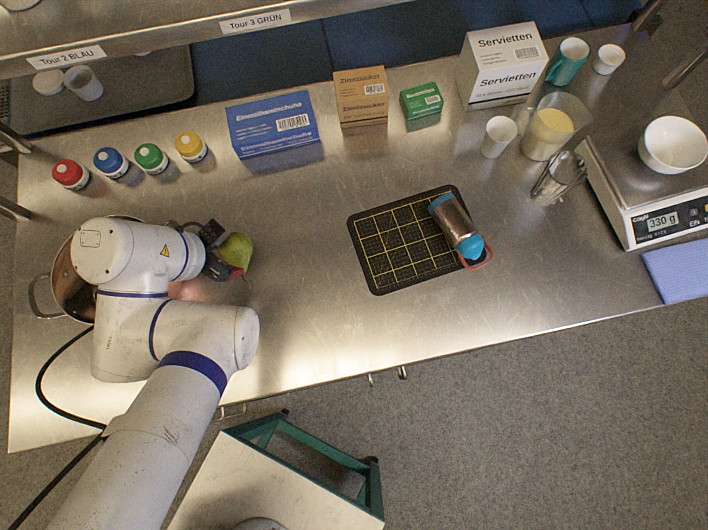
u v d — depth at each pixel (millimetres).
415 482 1629
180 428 464
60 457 1691
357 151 1053
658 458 1631
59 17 609
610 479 1614
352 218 995
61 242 1000
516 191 1008
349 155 1050
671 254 938
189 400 491
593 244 963
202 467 982
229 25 619
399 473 1640
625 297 924
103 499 381
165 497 421
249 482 970
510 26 971
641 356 1748
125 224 585
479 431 1678
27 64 609
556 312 918
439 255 962
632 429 1665
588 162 982
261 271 965
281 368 898
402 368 1069
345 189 1022
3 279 1928
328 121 1082
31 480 1669
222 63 1198
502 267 952
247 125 1009
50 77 1183
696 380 1713
